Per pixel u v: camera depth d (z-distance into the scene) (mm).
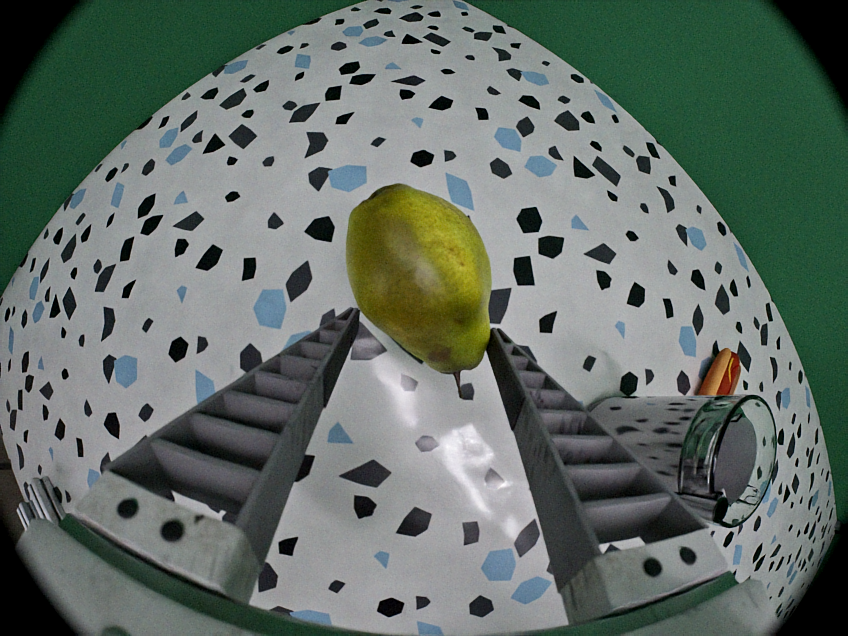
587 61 361
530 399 100
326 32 370
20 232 229
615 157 348
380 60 356
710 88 243
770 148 221
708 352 300
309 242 291
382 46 365
